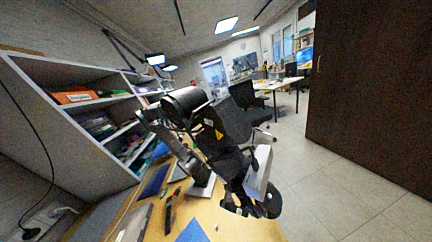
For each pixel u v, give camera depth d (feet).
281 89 11.583
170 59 12.362
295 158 3.843
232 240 0.914
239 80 13.997
